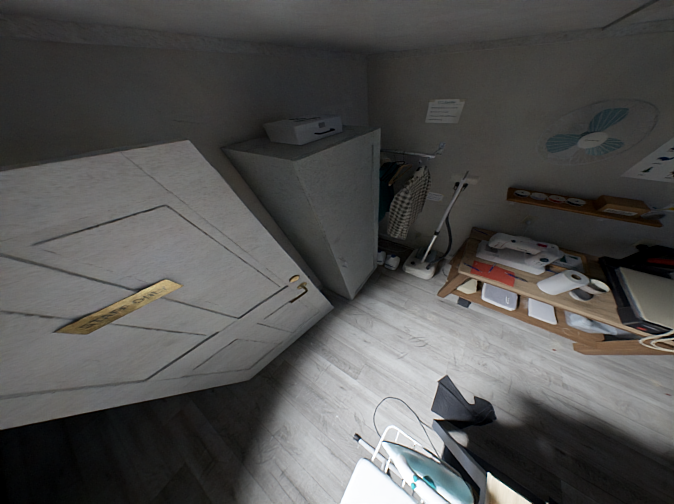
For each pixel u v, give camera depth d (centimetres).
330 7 36.6
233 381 122.8
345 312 178.9
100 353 53.6
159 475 107.6
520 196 117.0
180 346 73.3
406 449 63.6
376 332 163.6
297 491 101.5
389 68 107.6
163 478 106.8
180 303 61.7
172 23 40.7
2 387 43.2
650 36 65.5
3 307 36.3
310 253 120.4
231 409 128.4
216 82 59.4
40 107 38.5
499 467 104.9
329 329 167.2
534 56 80.5
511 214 142.5
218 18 39.2
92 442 119.0
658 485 98.3
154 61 47.8
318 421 122.1
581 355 144.2
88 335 48.8
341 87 102.9
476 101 100.9
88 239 38.5
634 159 90.2
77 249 38.2
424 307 179.5
